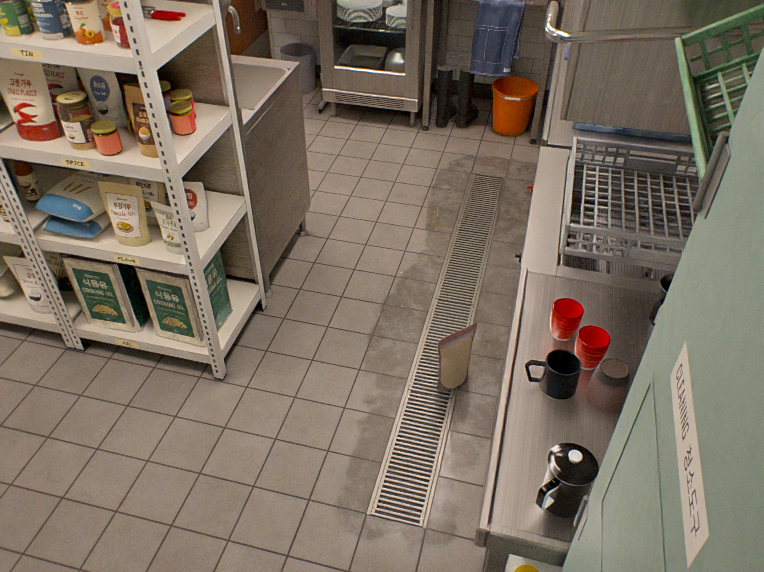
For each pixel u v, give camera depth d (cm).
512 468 130.6
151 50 179.6
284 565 203.9
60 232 231.4
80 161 204.3
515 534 118.3
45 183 260.5
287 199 294.6
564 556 117.2
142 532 212.1
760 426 41.8
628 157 211.0
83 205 225.6
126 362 267.2
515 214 346.3
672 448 60.3
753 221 49.6
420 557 205.9
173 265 224.2
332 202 354.4
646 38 131.5
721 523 45.5
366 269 311.9
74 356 269.6
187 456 233.6
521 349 154.9
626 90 140.7
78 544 209.2
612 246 176.5
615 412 141.1
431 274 309.2
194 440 238.7
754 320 45.9
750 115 54.8
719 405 49.9
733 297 51.0
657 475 63.2
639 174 212.8
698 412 54.6
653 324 160.5
